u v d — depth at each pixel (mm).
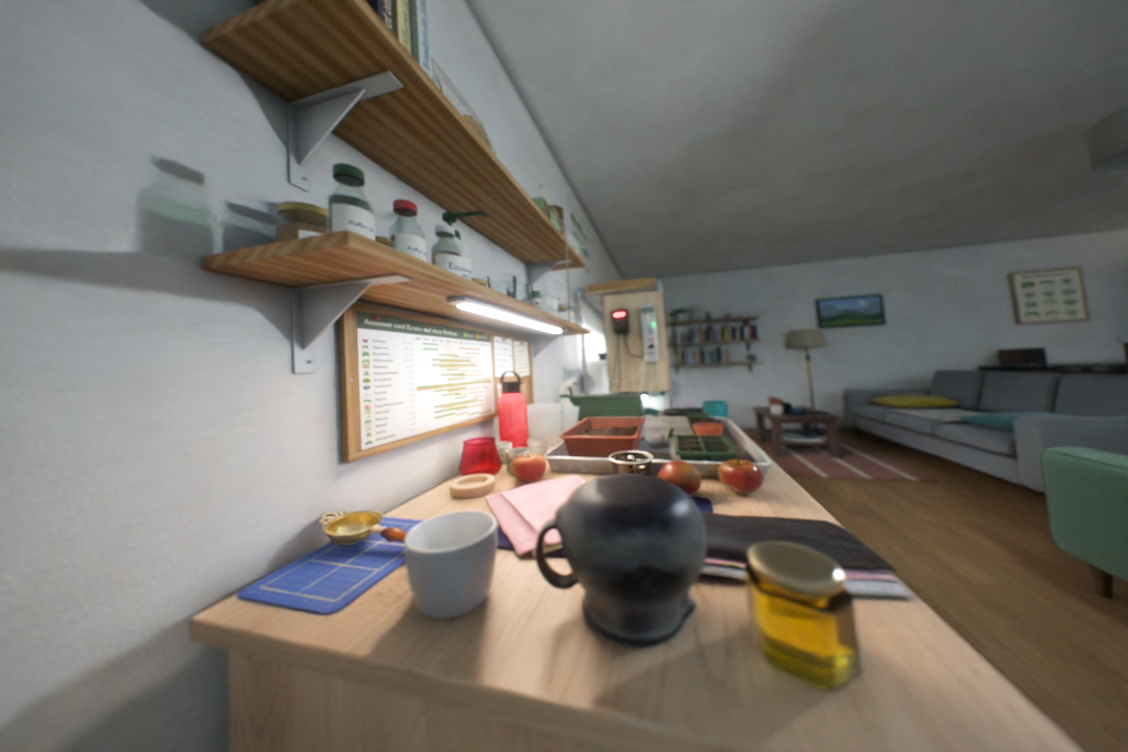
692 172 1871
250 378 390
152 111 331
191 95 361
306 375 450
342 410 489
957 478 2053
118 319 299
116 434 293
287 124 454
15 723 239
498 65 1132
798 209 2394
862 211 2472
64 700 258
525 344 1123
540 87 1262
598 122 1456
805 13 1031
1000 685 218
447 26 852
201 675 330
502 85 1150
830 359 3604
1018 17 1070
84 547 272
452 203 745
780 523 416
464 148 563
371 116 485
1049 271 3150
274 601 327
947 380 2773
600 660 249
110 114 305
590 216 2369
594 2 975
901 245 3289
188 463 334
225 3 397
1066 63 1252
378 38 373
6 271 250
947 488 1909
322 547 426
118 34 314
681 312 3878
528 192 1300
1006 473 1721
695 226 2620
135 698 290
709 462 613
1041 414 1818
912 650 246
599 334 2423
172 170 341
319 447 458
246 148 405
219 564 350
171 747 308
